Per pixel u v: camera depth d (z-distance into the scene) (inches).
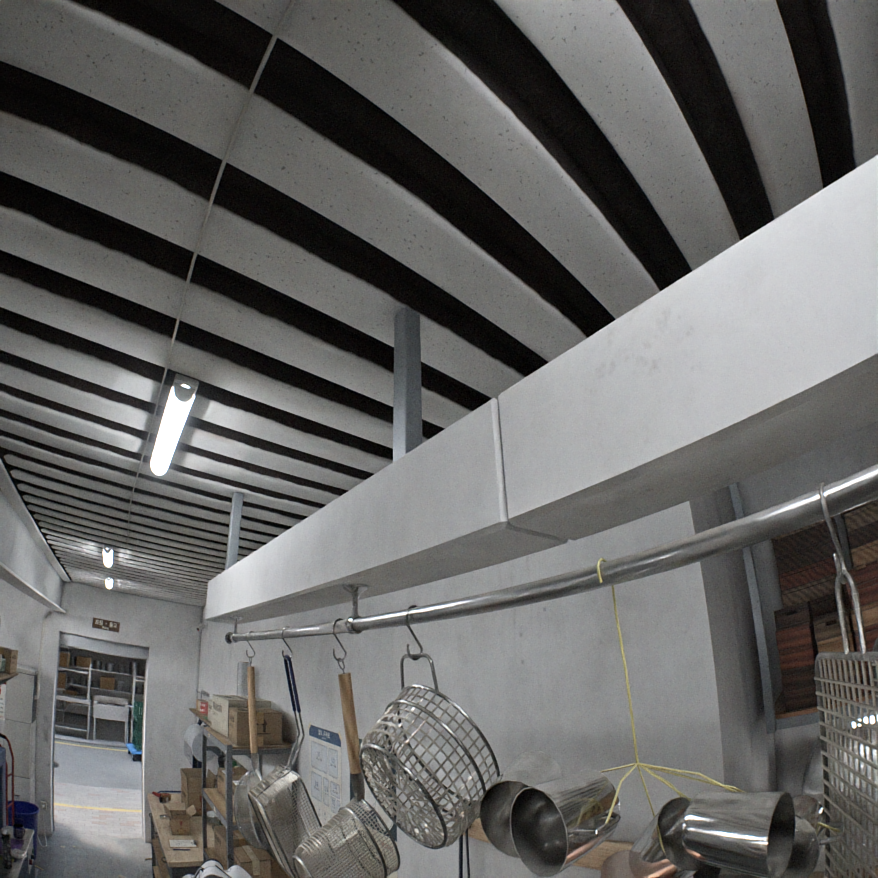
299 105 20.61
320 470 59.83
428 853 55.97
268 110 19.63
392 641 74.61
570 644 47.90
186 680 190.50
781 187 22.43
